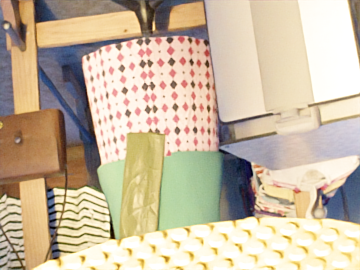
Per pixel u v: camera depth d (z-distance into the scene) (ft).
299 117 5.693
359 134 6.410
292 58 5.779
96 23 9.290
